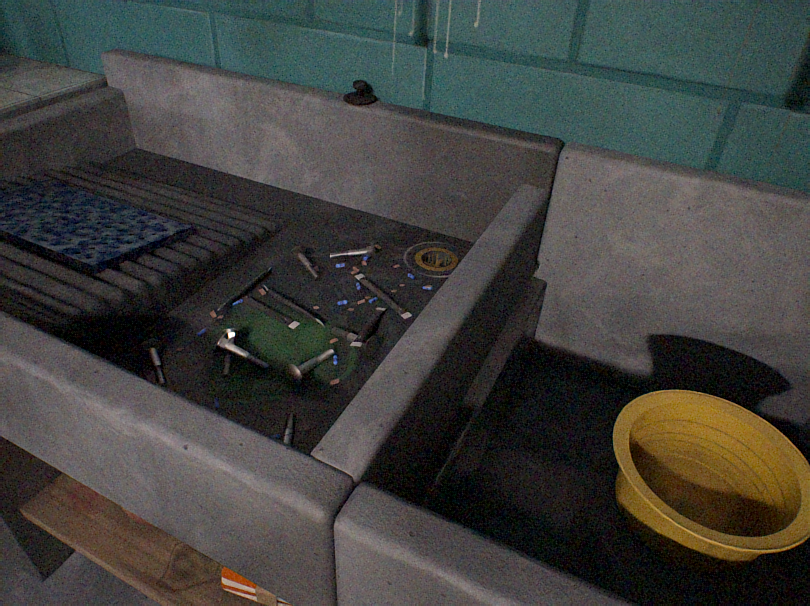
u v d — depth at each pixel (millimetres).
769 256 714
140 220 811
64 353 501
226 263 809
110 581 1187
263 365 653
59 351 503
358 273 821
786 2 614
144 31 1037
